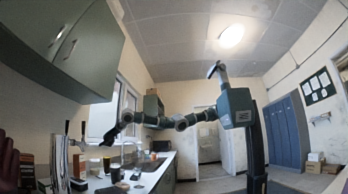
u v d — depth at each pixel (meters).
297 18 0.966
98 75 0.596
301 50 1.398
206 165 4.022
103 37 0.616
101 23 0.569
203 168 3.650
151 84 3.146
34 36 0.172
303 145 1.315
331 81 0.776
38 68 0.268
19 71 0.226
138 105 2.164
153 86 3.366
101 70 0.625
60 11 0.251
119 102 1.546
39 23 0.175
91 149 0.801
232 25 1.529
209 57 2.399
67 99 0.615
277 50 1.901
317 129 1.134
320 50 0.896
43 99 0.414
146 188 0.526
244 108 0.532
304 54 1.342
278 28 1.339
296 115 1.543
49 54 0.259
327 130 0.872
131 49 1.834
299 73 1.607
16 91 0.230
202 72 3.004
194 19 1.488
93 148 0.829
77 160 0.480
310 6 0.609
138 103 2.172
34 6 0.122
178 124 0.659
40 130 0.371
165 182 1.088
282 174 1.514
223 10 1.283
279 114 2.069
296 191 0.775
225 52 2.213
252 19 1.331
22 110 0.266
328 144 0.791
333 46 0.569
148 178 0.701
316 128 1.164
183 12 1.370
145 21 1.483
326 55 0.784
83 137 0.366
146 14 1.364
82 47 0.443
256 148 0.514
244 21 1.406
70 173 0.503
